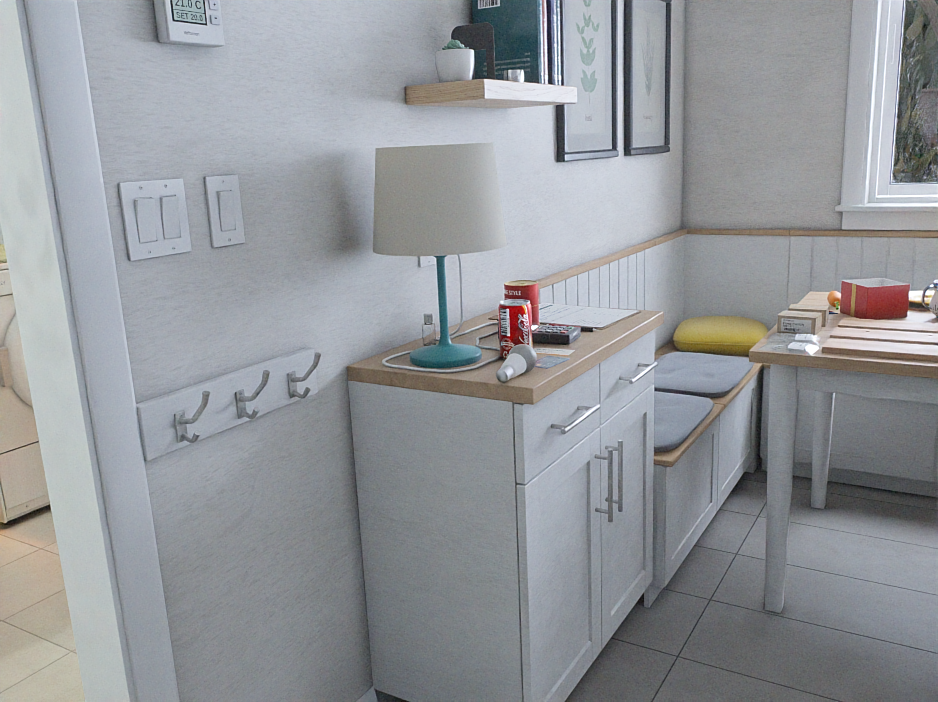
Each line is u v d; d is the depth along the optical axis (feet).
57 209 3.750
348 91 5.394
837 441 10.017
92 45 3.831
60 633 7.731
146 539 4.261
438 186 5.007
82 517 4.150
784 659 6.851
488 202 5.176
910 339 6.848
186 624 4.606
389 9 5.687
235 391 4.691
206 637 4.741
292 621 5.365
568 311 6.994
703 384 9.027
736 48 10.904
